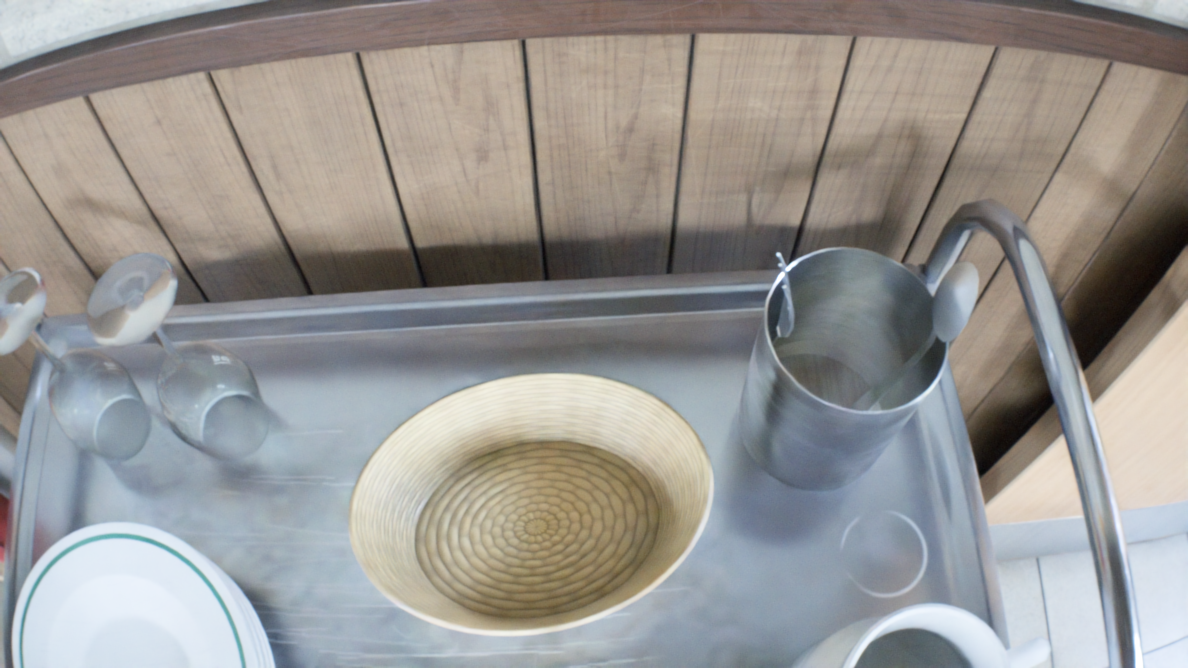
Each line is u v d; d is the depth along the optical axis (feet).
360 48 1.759
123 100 1.838
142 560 1.689
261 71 1.825
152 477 2.012
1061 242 2.548
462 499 1.980
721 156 2.179
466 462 2.022
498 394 1.923
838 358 2.157
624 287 2.264
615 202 2.327
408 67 1.864
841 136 2.122
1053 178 2.271
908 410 1.638
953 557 1.898
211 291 2.592
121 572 1.681
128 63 1.697
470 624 1.650
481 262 2.540
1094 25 1.698
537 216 2.373
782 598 1.867
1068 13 1.687
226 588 1.646
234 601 1.632
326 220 2.324
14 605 1.766
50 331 2.211
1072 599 4.296
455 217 2.349
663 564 1.736
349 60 1.827
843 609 1.848
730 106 2.022
